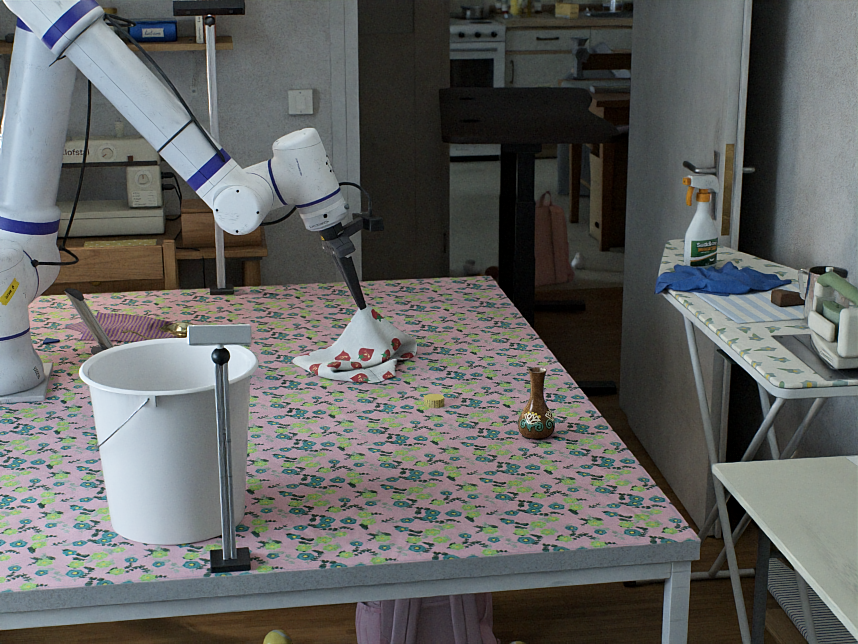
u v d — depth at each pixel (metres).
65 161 4.243
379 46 6.032
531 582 2.313
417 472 2.599
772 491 2.520
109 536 2.349
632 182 4.846
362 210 6.206
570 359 5.639
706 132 3.944
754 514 2.438
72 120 4.467
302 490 2.524
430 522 2.396
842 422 3.563
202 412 2.253
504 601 3.749
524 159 5.006
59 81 2.988
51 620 2.201
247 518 2.414
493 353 3.251
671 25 4.248
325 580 2.244
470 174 9.189
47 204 3.078
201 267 4.652
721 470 2.610
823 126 3.598
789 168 3.824
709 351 3.985
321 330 3.421
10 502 2.478
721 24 3.782
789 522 2.399
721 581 3.852
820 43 3.594
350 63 4.527
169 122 2.856
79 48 2.819
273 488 2.532
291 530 2.368
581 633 3.588
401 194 6.231
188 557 2.275
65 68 2.987
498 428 2.806
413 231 6.291
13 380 2.960
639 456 4.689
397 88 6.100
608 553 2.309
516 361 3.197
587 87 7.425
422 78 6.117
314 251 4.690
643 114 4.600
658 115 4.423
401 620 3.345
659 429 4.537
